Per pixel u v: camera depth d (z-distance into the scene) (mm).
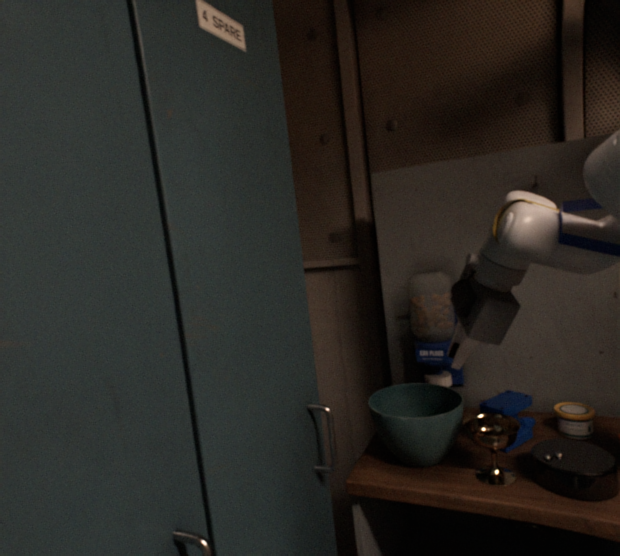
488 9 1235
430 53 1306
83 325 375
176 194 484
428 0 1289
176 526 457
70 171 373
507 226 633
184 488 470
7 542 318
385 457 972
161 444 445
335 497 1683
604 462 791
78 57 387
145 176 446
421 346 1091
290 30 1461
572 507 760
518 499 790
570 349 1058
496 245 718
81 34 392
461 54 1275
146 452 427
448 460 933
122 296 412
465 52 1271
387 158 1397
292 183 730
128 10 452
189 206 501
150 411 434
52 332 351
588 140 986
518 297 1085
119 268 411
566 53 1148
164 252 463
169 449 454
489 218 1085
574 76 1147
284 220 698
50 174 357
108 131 410
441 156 1334
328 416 716
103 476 385
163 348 454
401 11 1321
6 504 317
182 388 475
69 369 362
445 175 1110
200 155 524
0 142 326
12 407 322
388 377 1510
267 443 618
